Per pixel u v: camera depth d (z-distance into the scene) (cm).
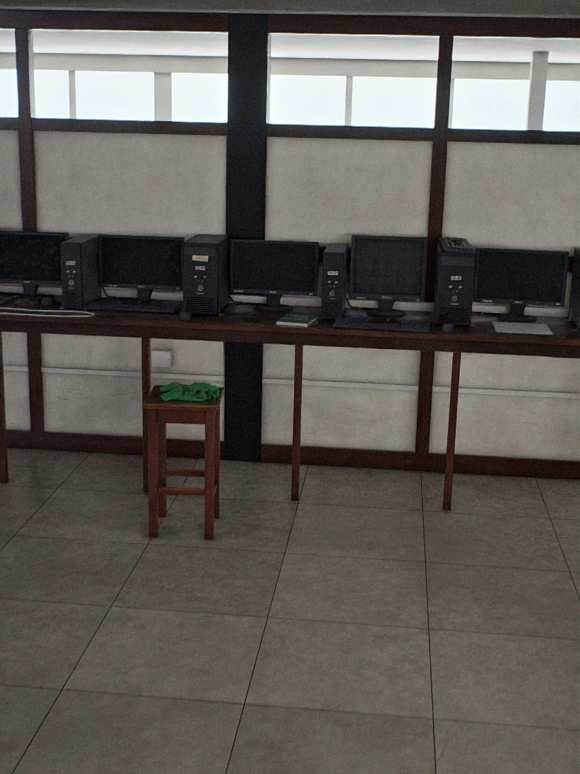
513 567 443.3
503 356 541.7
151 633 380.4
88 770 301.2
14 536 462.7
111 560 440.7
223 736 319.0
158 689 343.9
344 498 517.7
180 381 563.6
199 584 420.4
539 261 508.2
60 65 1040.0
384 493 525.8
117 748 311.8
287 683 349.4
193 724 324.9
